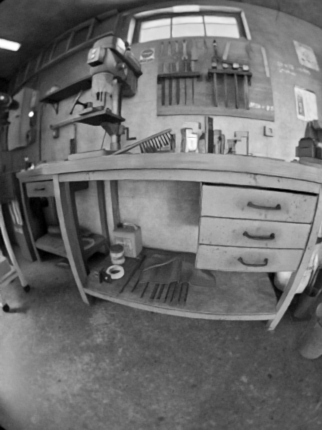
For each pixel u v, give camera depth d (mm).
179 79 900
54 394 273
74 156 691
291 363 443
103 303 934
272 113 885
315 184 451
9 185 1150
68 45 841
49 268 1198
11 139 1200
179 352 637
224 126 1010
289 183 477
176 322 830
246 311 701
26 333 539
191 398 388
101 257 1471
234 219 557
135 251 1188
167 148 1137
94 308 880
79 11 522
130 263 1137
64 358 494
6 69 831
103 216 1334
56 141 1293
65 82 1082
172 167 506
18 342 452
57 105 1168
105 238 1385
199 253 623
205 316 725
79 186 1150
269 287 849
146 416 293
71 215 968
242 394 367
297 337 584
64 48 934
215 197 548
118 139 927
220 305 763
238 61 799
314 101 755
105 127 815
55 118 1221
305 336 494
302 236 516
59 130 1252
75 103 540
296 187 474
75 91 1050
